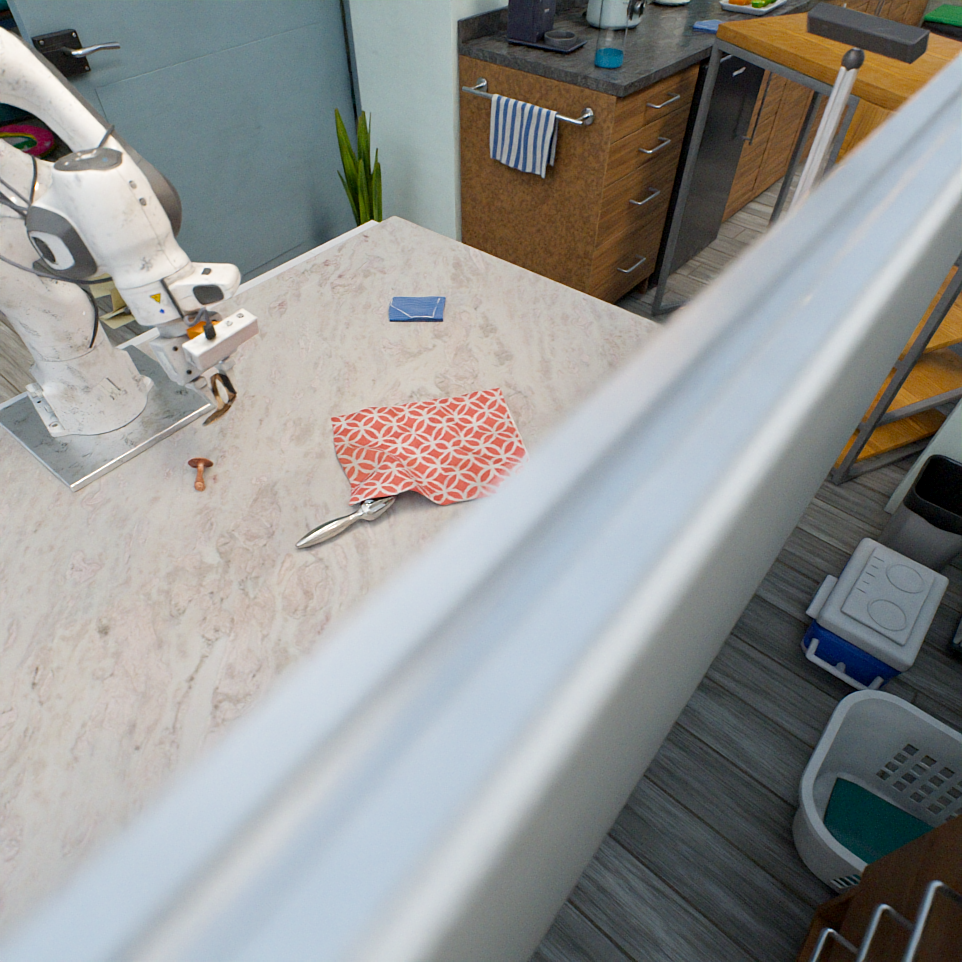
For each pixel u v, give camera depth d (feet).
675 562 0.437
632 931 4.077
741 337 0.663
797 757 4.806
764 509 0.725
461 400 3.917
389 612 0.409
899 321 1.228
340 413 3.856
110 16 5.622
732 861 4.345
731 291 0.666
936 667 5.304
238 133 7.062
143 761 2.499
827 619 4.922
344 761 0.376
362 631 0.400
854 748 4.565
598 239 7.138
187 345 2.438
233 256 7.674
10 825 2.346
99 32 5.604
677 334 0.614
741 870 4.310
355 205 7.809
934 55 5.660
